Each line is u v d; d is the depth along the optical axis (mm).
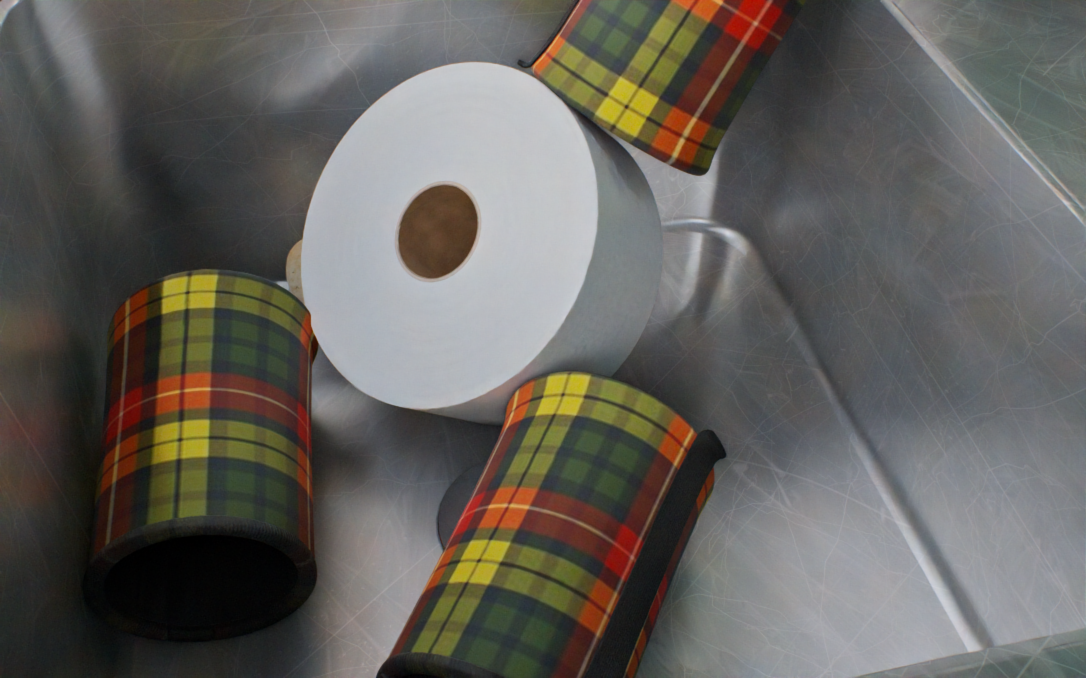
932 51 383
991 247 365
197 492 368
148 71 458
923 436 430
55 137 440
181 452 379
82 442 409
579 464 370
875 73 421
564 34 429
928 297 409
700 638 415
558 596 340
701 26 403
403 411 493
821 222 489
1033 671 219
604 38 412
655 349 521
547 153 418
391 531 448
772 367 513
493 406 430
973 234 374
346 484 465
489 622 333
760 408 495
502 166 427
